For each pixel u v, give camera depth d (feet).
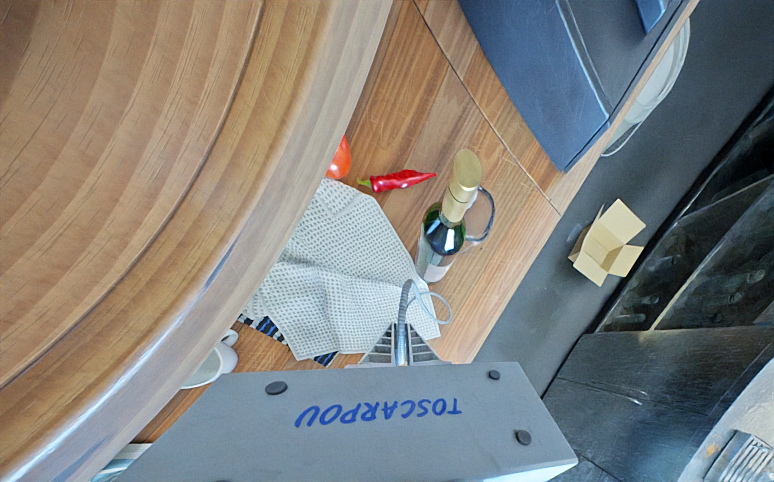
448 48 1.480
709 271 4.447
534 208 1.775
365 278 1.469
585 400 4.602
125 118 0.425
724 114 5.730
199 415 0.233
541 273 5.199
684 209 5.486
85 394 0.457
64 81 0.413
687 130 5.569
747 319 4.897
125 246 0.438
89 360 0.451
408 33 1.421
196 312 0.484
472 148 1.584
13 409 0.446
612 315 5.457
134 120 0.426
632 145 5.280
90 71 0.416
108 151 0.425
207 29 0.435
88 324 0.444
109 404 0.480
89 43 0.415
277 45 0.453
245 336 1.397
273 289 1.349
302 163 0.512
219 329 0.555
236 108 0.447
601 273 5.208
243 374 0.273
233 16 0.440
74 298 0.437
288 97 0.461
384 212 1.489
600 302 5.800
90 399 0.460
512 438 0.264
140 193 0.434
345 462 0.216
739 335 3.370
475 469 0.230
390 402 0.274
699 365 3.475
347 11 0.489
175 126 0.435
